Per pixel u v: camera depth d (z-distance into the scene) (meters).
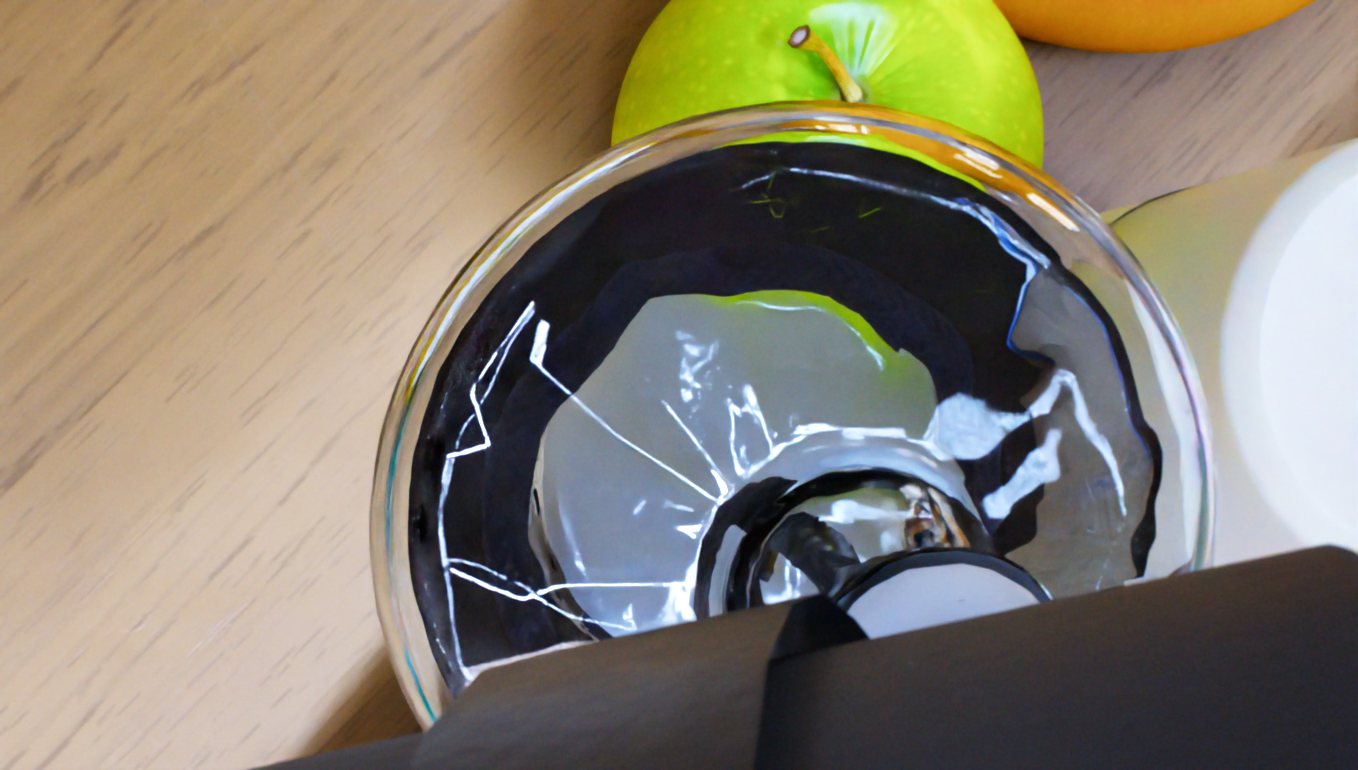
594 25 0.428
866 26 0.369
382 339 0.422
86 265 0.414
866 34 0.369
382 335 0.422
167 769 0.416
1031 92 0.375
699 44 0.368
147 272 0.416
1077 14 0.415
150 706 0.415
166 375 0.416
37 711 0.413
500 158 0.425
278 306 0.419
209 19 0.418
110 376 0.415
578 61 0.427
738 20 0.366
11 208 0.413
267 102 0.419
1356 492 0.298
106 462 0.415
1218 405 0.301
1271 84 0.446
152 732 0.415
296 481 0.419
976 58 0.368
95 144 0.415
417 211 0.423
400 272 0.422
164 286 0.416
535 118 0.426
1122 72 0.441
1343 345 0.299
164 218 0.416
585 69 0.427
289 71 0.420
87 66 0.415
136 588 0.415
